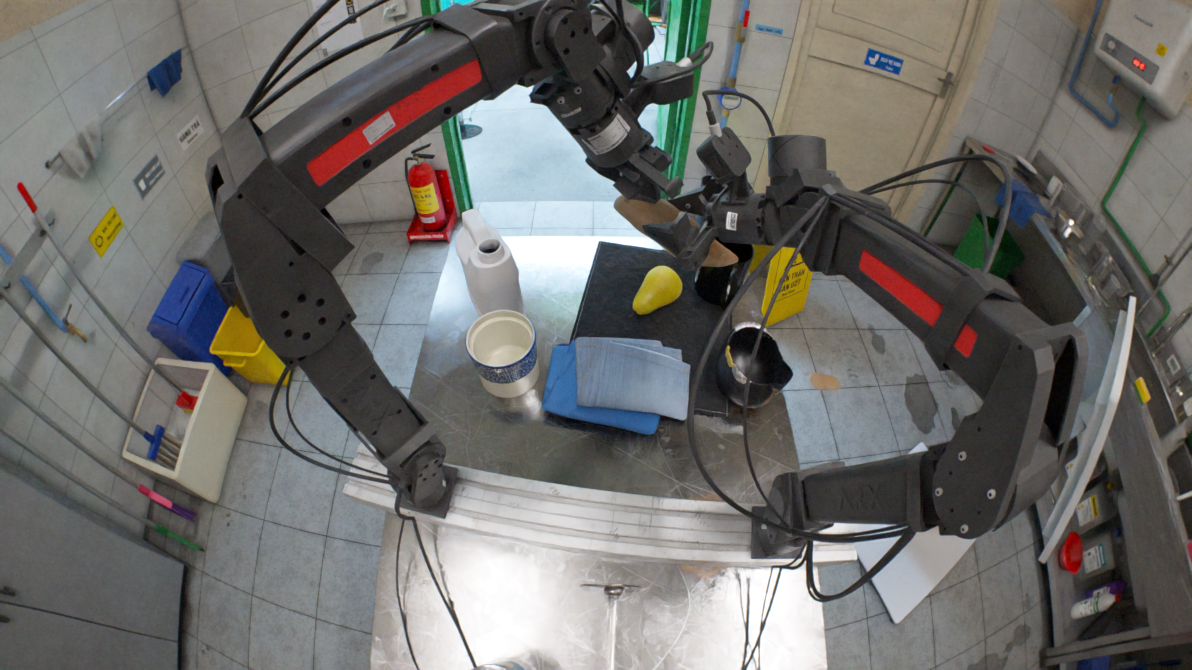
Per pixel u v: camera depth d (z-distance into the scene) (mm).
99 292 873
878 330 1781
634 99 381
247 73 1327
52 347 518
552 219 2145
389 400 341
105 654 342
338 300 232
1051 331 143
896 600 1047
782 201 379
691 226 466
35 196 448
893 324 1808
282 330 207
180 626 781
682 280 806
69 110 507
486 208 2195
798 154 373
